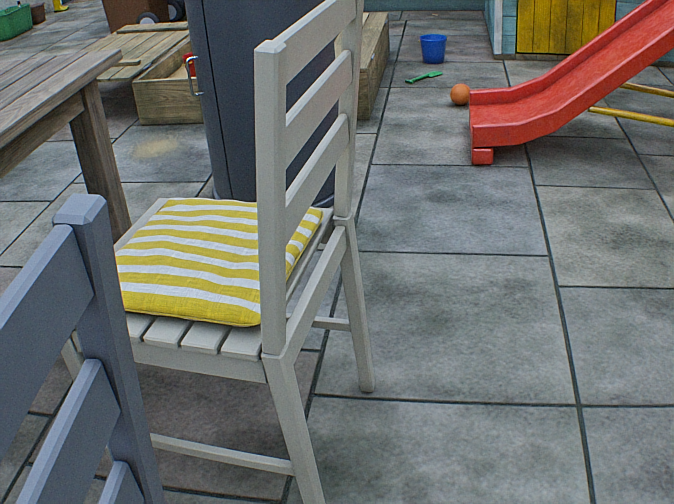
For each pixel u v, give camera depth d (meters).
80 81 1.178
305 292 1.046
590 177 2.254
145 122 2.994
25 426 1.401
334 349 1.582
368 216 2.116
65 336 0.356
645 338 1.518
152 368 1.559
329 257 1.129
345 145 1.092
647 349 1.484
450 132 2.661
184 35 3.499
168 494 1.233
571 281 1.741
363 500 1.201
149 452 0.517
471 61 3.501
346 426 1.367
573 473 1.206
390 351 1.562
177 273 1.011
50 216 2.285
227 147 2.038
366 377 1.421
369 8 4.731
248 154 2.018
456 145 2.547
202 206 1.208
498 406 1.380
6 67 1.325
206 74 1.936
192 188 2.381
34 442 1.360
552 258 1.845
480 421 1.349
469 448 1.289
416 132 2.681
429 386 1.452
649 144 2.472
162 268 1.023
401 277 1.818
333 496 1.214
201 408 1.437
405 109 2.915
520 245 1.912
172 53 3.268
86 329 0.417
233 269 1.024
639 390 1.374
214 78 1.919
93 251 0.384
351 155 1.137
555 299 1.682
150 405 1.451
